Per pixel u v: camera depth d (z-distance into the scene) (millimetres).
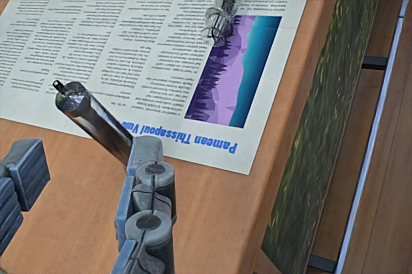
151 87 293
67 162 296
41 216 285
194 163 255
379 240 905
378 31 1112
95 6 356
